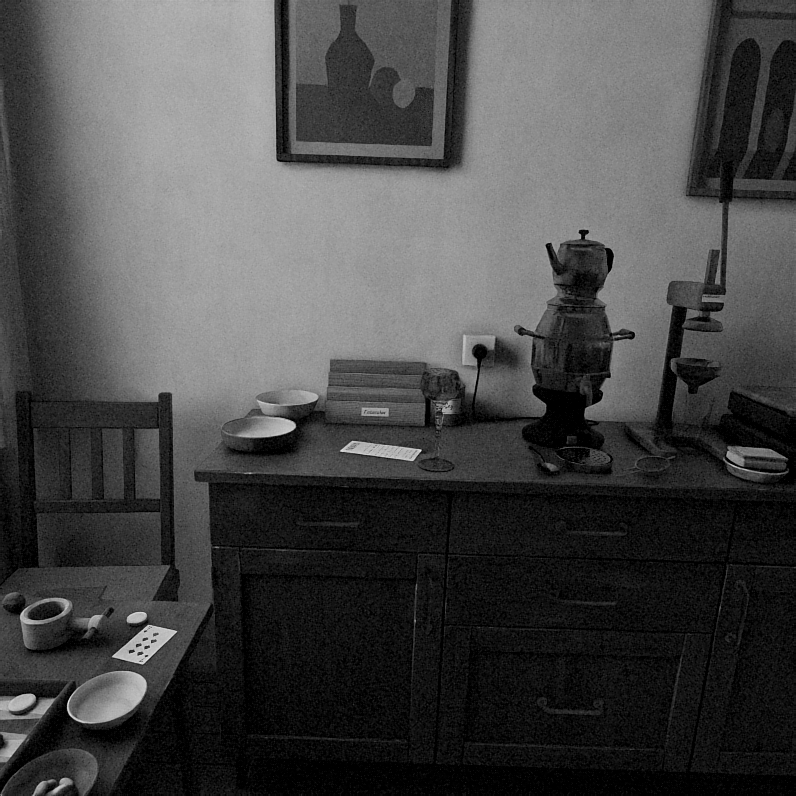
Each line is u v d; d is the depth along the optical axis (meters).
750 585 1.281
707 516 1.244
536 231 1.557
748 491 1.209
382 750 1.385
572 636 1.312
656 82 1.473
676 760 1.388
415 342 1.627
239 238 1.565
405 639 1.324
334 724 1.377
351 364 1.622
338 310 1.608
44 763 0.726
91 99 1.488
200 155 1.518
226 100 1.487
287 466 1.241
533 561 1.270
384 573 1.279
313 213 1.550
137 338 1.628
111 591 1.450
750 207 1.541
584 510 1.242
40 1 1.438
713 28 1.425
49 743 0.785
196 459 1.709
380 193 1.537
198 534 1.764
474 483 1.208
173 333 1.625
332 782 1.502
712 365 1.404
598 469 1.259
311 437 1.435
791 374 1.643
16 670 0.914
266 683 1.352
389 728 1.379
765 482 1.243
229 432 1.386
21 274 1.590
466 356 1.591
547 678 1.346
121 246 1.571
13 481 1.728
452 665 1.331
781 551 1.262
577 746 1.383
